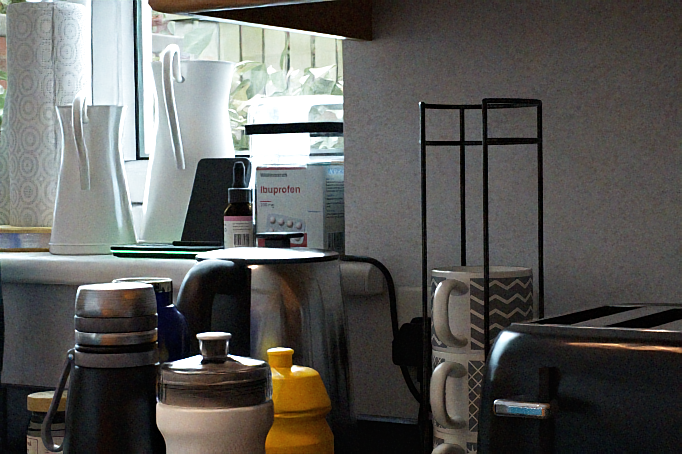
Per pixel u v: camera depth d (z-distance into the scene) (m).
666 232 1.252
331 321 1.272
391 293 1.373
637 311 1.070
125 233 1.637
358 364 1.420
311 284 1.260
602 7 1.275
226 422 0.810
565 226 1.300
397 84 1.385
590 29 1.281
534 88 1.311
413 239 1.382
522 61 1.316
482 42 1.337
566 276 1.302
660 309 1.083
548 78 1.304
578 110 1.290
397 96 1.386
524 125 1.318
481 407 0.976
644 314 1.047
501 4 1.325
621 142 1.270
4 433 1.650
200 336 0.834
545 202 1.310
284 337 1.245
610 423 0.903
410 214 1.383
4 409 1.649
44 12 1.723
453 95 1.354
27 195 1.734
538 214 1.215
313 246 1.448
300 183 1.461
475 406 1.180
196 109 1.666
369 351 1.412
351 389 1.300
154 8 1.135
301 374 0.991
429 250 1.374
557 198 1.303
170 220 1.654
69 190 1.625
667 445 0.883
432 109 1.367
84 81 1.753
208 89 1.669
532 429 0.933
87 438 0.876
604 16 1.274
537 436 0.931
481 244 1.345
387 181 1.395
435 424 1.211
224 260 1.236
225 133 1.688
